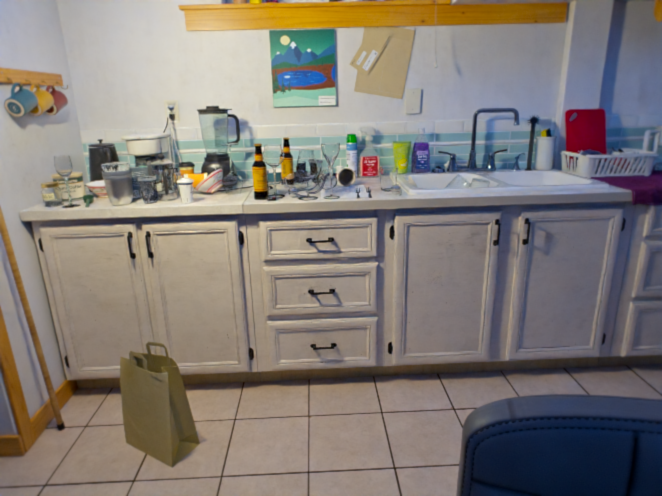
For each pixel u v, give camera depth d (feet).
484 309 6.827
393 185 6.421
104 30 7.333
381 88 7.741
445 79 7.753
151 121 7.773
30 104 5.970
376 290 6.678
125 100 7.658
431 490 5.244
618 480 1.331
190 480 5.473
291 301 6.695
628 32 7.643
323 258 6.502
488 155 7.877
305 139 7.928
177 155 7.925
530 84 7.830
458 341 6.998
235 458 5.794
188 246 6.388
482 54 7.658
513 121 7.970
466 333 6.962
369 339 6.904
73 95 7.592
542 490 1.399
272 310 6.697
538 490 1.403
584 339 7.072
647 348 7.137
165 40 7.411
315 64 7.540
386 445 5.945
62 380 6.969
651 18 7.592
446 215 6.370
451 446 5.899
